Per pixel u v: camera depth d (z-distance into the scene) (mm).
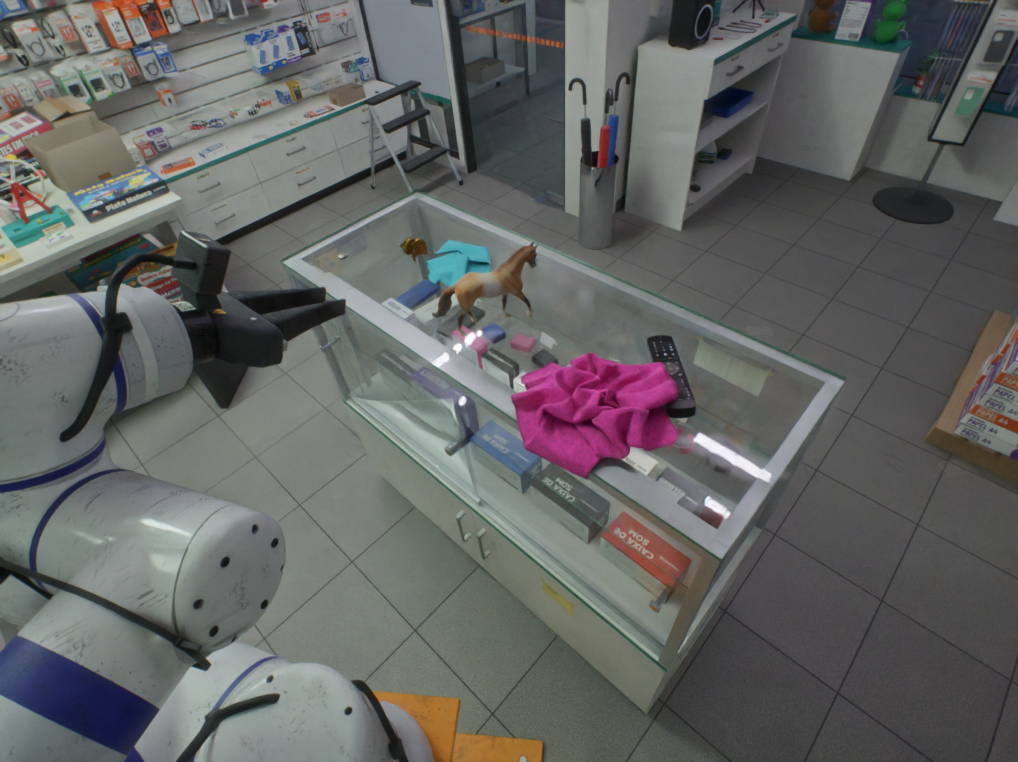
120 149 2185
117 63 2718
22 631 319
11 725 279
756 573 1726
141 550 348
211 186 3093
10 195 2059
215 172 3096
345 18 3515
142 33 2749
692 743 1426
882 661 1526
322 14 3388
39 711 286
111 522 363
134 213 2018
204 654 364
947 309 2512
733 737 1428
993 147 2998
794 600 1660
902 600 1636
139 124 3031
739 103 3071
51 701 291
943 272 2701
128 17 2656
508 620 1680
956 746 1377
